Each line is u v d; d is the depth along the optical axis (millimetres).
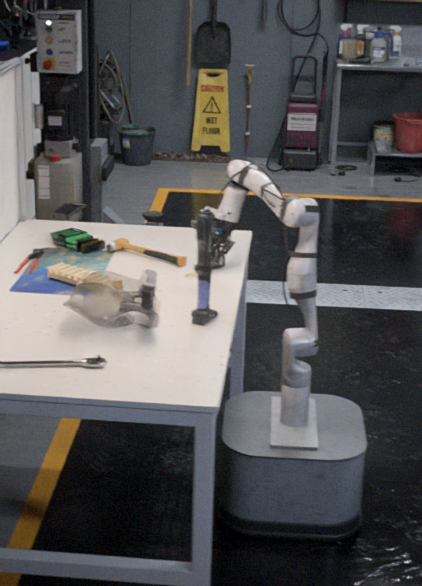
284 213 3344
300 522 3400
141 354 2966
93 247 3781
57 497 3618
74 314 3231
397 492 3710
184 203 7082
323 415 3594
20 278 3511
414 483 3771
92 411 2725
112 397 2710
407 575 3257
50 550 3327
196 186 7500
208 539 2827
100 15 8045
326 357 4780
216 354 2981
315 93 7983
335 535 3408
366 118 8195
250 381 4523
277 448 3371
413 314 5305
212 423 2706
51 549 3333
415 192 7513
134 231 4036
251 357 4757
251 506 3393
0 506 3556
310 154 7938
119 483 3715
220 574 3235
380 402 4369
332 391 4453
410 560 3331
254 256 6086
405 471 3848
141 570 2880
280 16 7915
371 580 3228
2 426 4083
